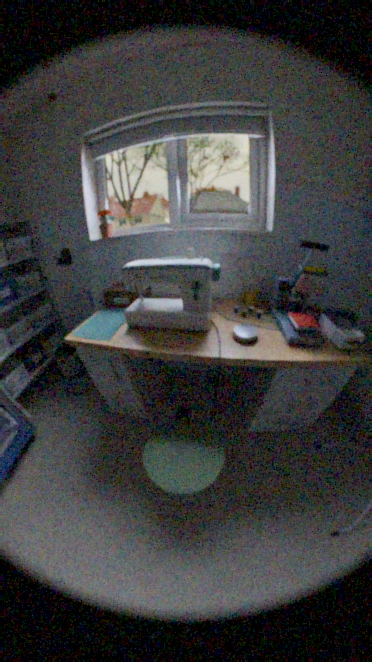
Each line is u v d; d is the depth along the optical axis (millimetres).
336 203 590
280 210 703
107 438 944
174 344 625
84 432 958
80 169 695
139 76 322
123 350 621
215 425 1054
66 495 544
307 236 737
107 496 603
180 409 1135
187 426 648
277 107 375
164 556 340
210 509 573
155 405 1165
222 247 874
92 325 767
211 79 329
